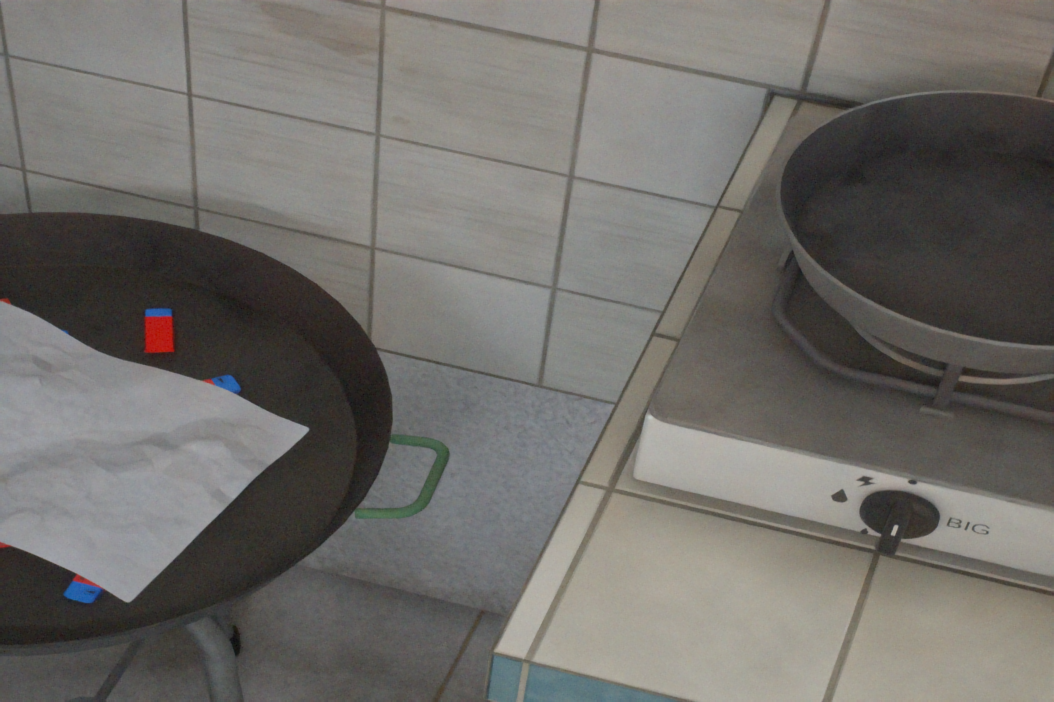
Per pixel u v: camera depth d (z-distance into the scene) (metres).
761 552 1.281
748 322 1.302
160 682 2.234
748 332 1.295
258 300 1.670
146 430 1.557
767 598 1.255
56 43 1.794
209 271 1.681
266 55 1.737
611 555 1.272
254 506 1.523
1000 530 1.236
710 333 1.293
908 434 1.241
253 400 1.600
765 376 1.268
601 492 1.308
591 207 1.773
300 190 1.856
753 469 1.255
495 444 2.090
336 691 2.240
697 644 1.227
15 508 1.488
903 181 1.334
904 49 1.554
